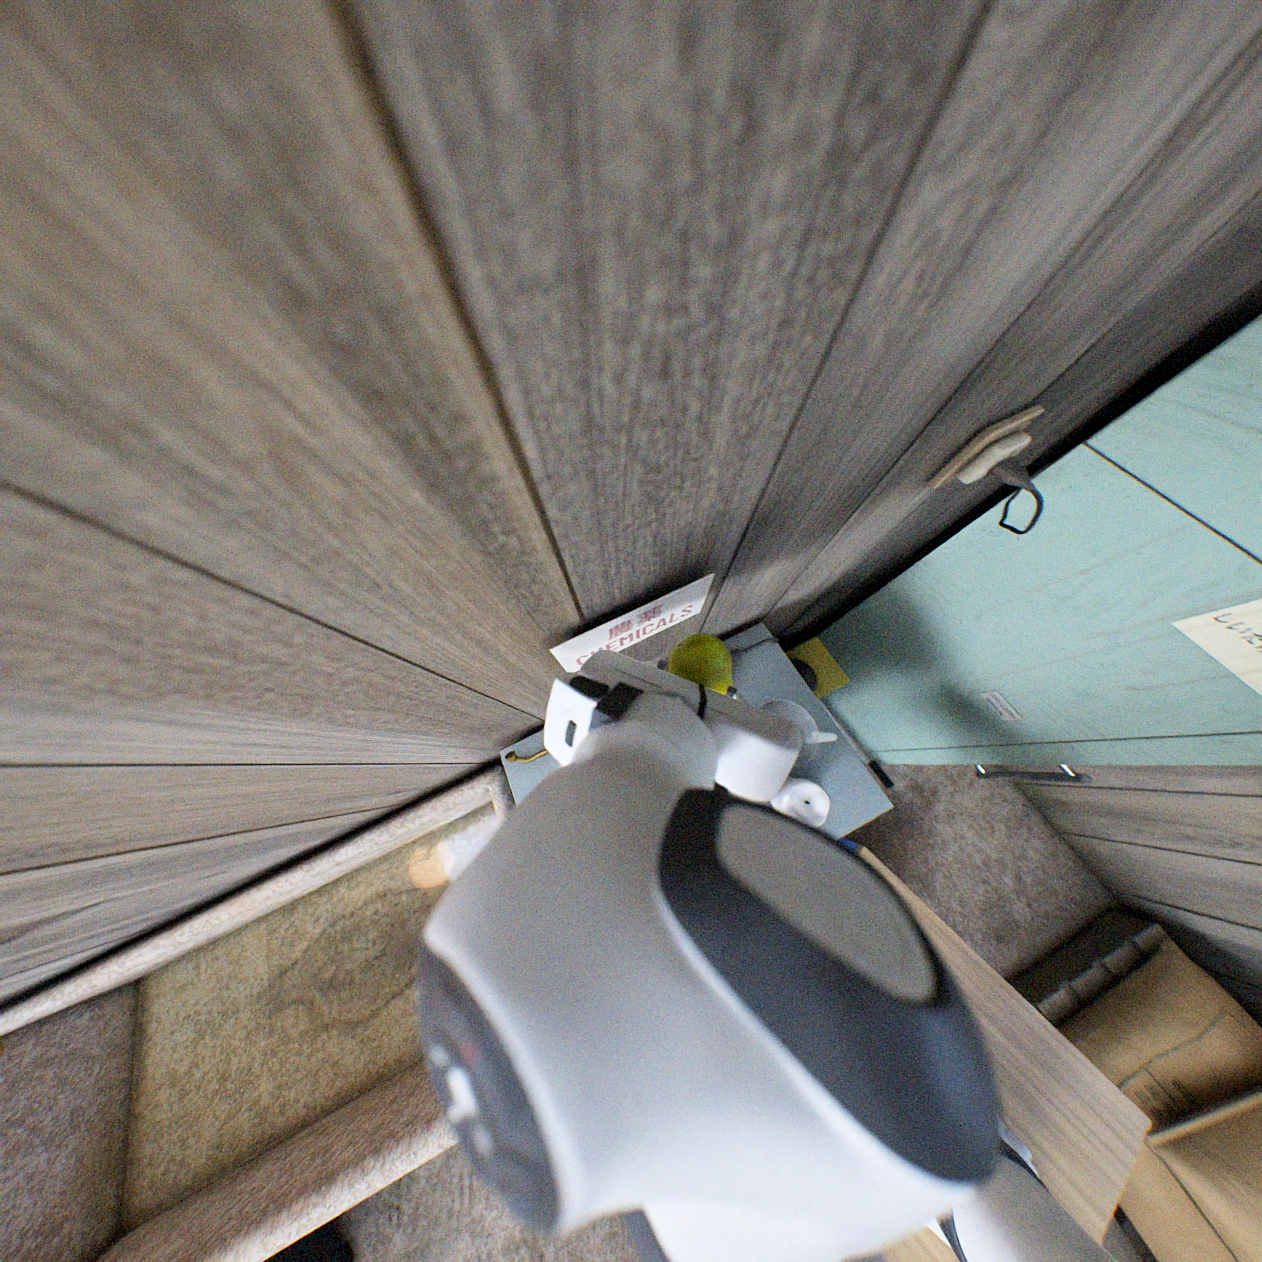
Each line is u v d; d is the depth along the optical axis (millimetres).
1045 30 120
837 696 1288
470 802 806
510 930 93
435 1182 1034
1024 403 391
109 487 112
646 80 92
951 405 318
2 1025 646
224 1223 573
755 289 152
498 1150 81
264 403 112
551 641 364
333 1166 574
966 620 749
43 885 332
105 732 204
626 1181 78
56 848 281
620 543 272
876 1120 79
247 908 697
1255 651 440
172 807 318
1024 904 1179
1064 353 330
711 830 122
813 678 1079
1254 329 360
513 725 610
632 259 123
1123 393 526
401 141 88
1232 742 489
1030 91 134
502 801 730
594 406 165
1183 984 919
